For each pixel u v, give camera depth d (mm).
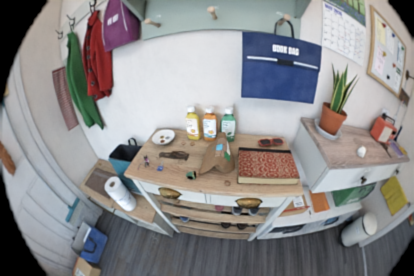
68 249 327
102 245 634
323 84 436
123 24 296
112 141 812
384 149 335
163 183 415
